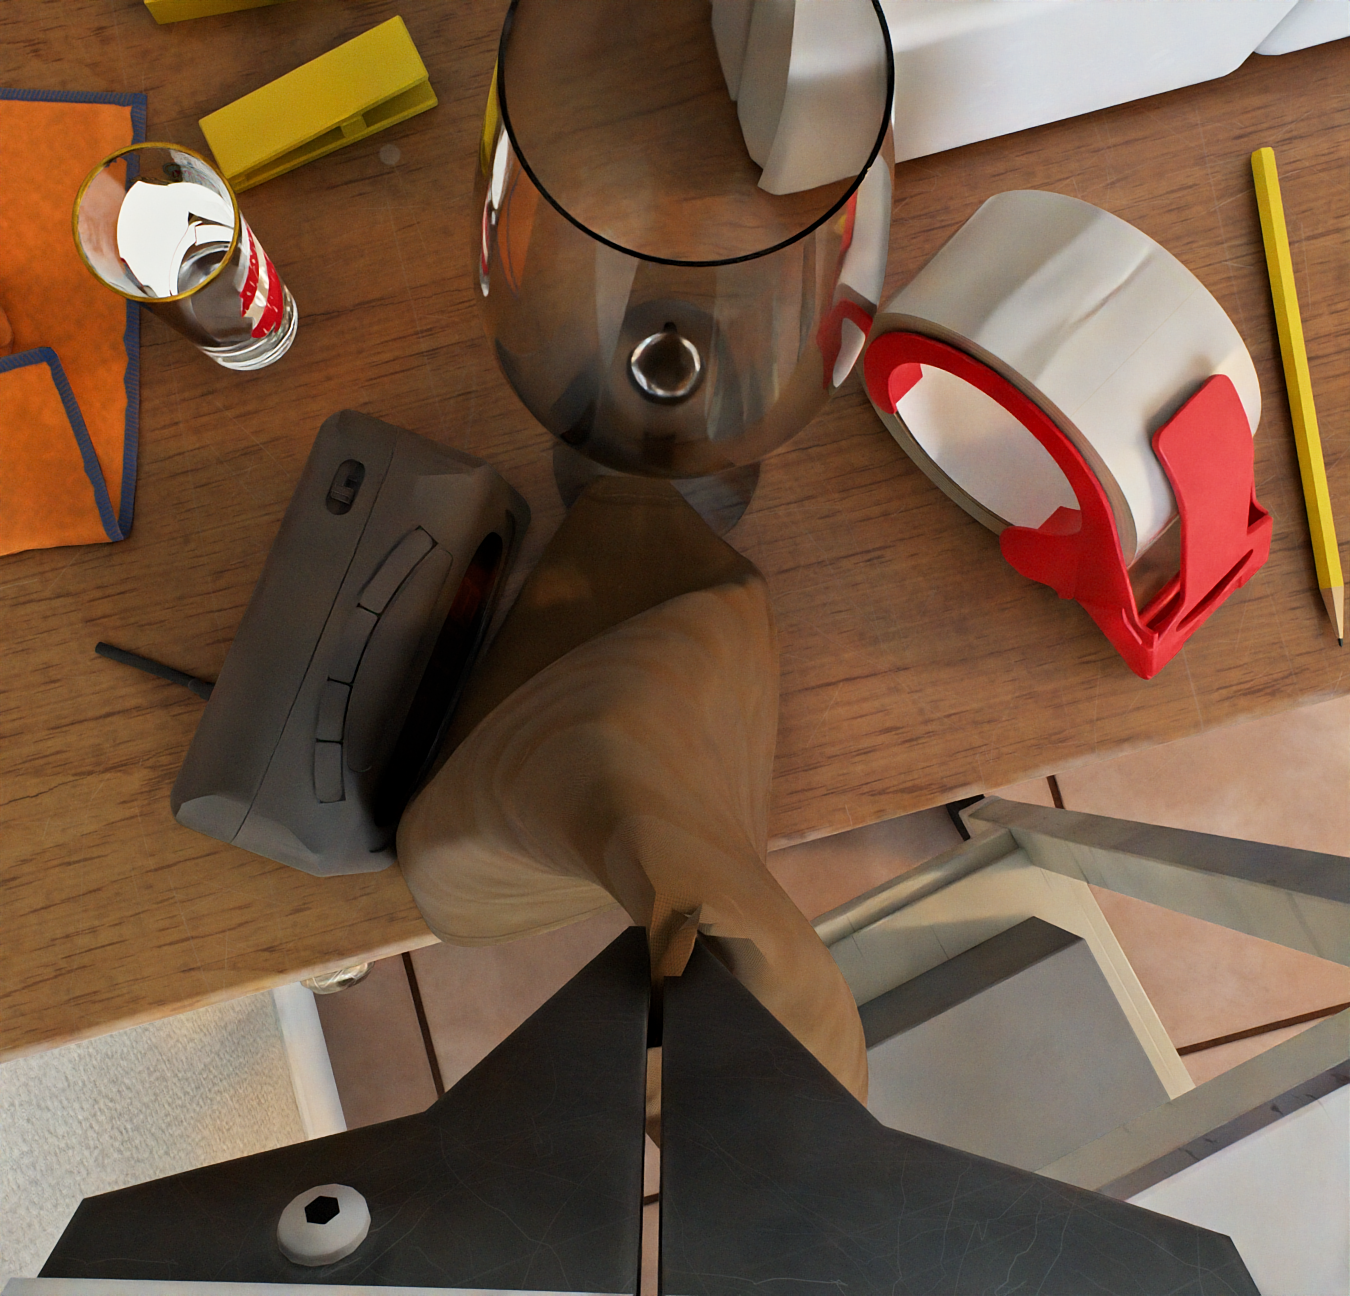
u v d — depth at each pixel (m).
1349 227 0.403
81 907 0.385
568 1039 0.104
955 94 0.356
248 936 0.385
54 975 0.384
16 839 0.387
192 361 0.397
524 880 0.269
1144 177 0.403
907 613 0.394
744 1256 0.076
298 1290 0.071
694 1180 0.083
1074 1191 0.083
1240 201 0.403
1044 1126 0.806
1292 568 0.396
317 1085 1.065
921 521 0.396
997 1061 0.808
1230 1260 0.077
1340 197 0.404
